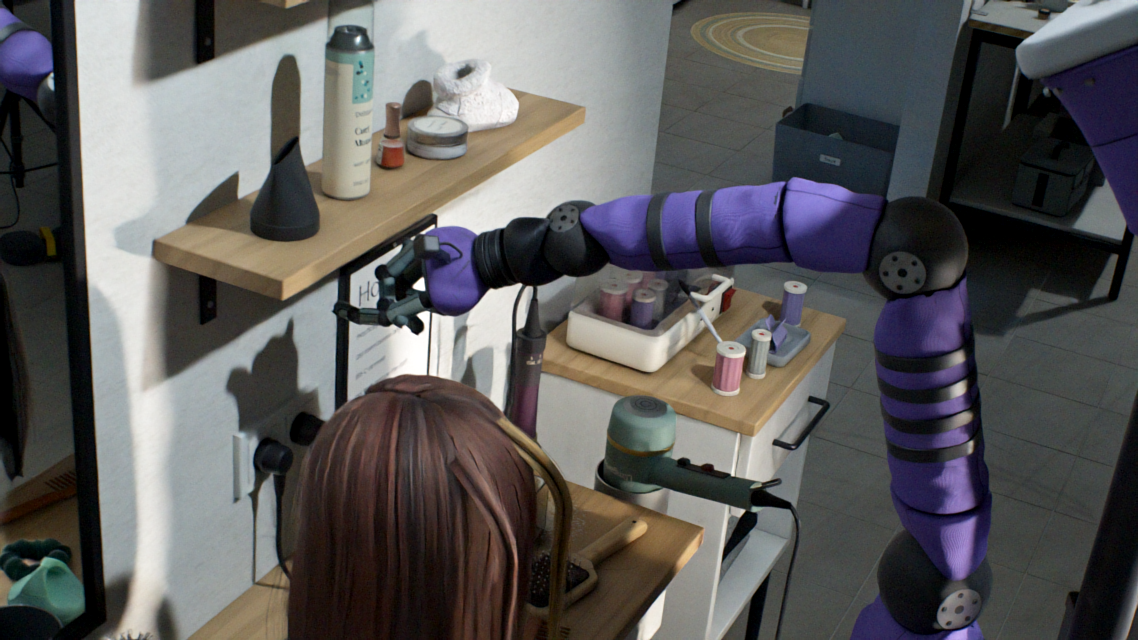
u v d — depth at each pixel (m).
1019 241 5.238
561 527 1.443
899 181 4.987
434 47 1.938
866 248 1.440
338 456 1.366
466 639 1.405
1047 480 3.872
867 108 5.492
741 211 1.483
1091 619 1.440
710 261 1.513
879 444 3.956
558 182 2.387
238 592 1.875
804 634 3.235
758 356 2.334
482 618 1.409
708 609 2.389
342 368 1.932
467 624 1.399
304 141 1.738
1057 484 3.859
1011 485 3.836
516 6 2.104
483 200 2.176
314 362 1.889
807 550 3.509
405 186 1.720
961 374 1.481
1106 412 4.217
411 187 1.719
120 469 1.599
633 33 2.488
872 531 3.600
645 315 2.334
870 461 3.877
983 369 4.378
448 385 1.425
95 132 1.425
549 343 2.390
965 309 1.463
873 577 3.439
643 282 2.423
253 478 1.812
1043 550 3.592
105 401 1.547
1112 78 1.164
